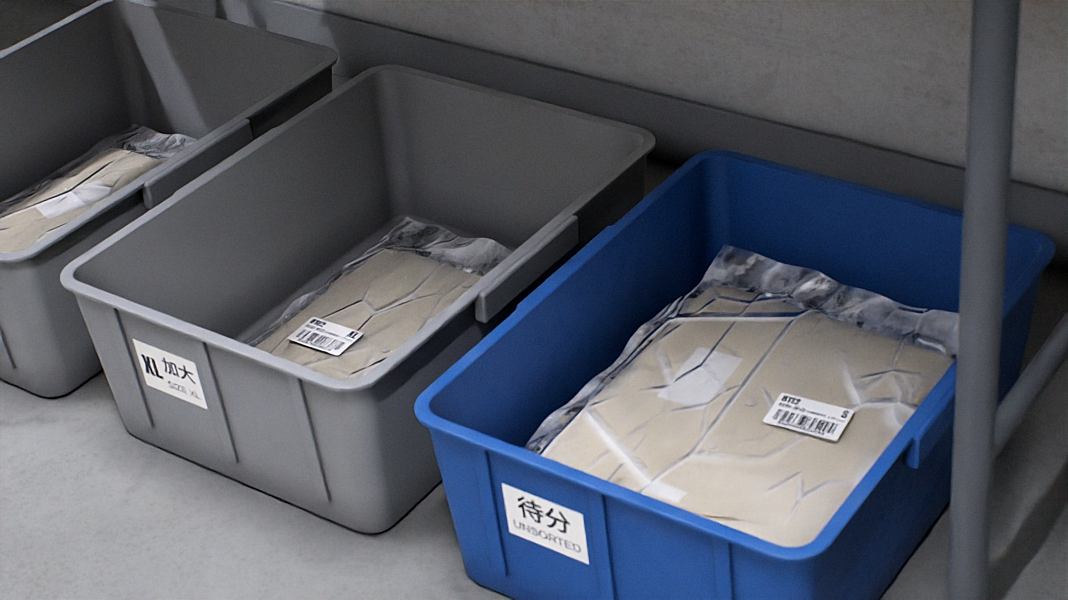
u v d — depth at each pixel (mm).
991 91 942
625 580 1281
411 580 1410
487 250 1797
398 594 1398
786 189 1572
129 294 1566
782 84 1800
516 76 1990
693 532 1204
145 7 1952
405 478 1450
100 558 1455
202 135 1991
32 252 1533
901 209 1514
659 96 1889
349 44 2118
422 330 1397
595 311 1494
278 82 1883
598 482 1231
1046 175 1679
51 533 1485
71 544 1472
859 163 1784
